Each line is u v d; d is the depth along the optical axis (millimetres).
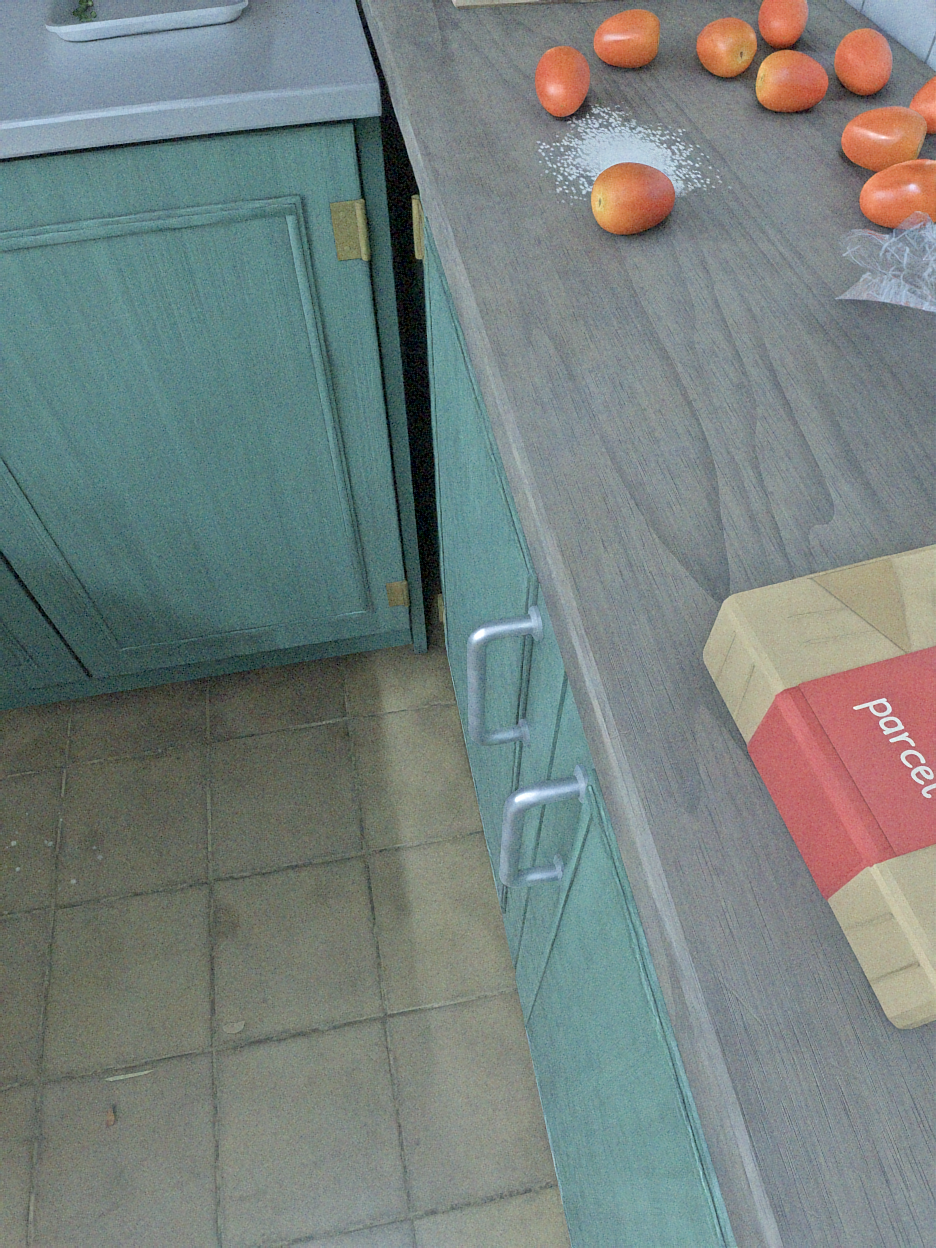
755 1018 207
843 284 393
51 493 827
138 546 912
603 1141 453
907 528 302
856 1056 201
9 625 981
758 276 396
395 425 874
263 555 965
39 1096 902
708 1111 207
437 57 550
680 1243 309
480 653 423
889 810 202
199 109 565
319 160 620
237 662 1204
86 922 1014
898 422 335
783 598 241
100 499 846
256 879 1046
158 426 787
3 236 614
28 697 1175
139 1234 828
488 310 380
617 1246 461
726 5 609
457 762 1140
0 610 957
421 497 1429
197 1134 882
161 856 1064
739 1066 200
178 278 671
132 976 978
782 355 361
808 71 474
